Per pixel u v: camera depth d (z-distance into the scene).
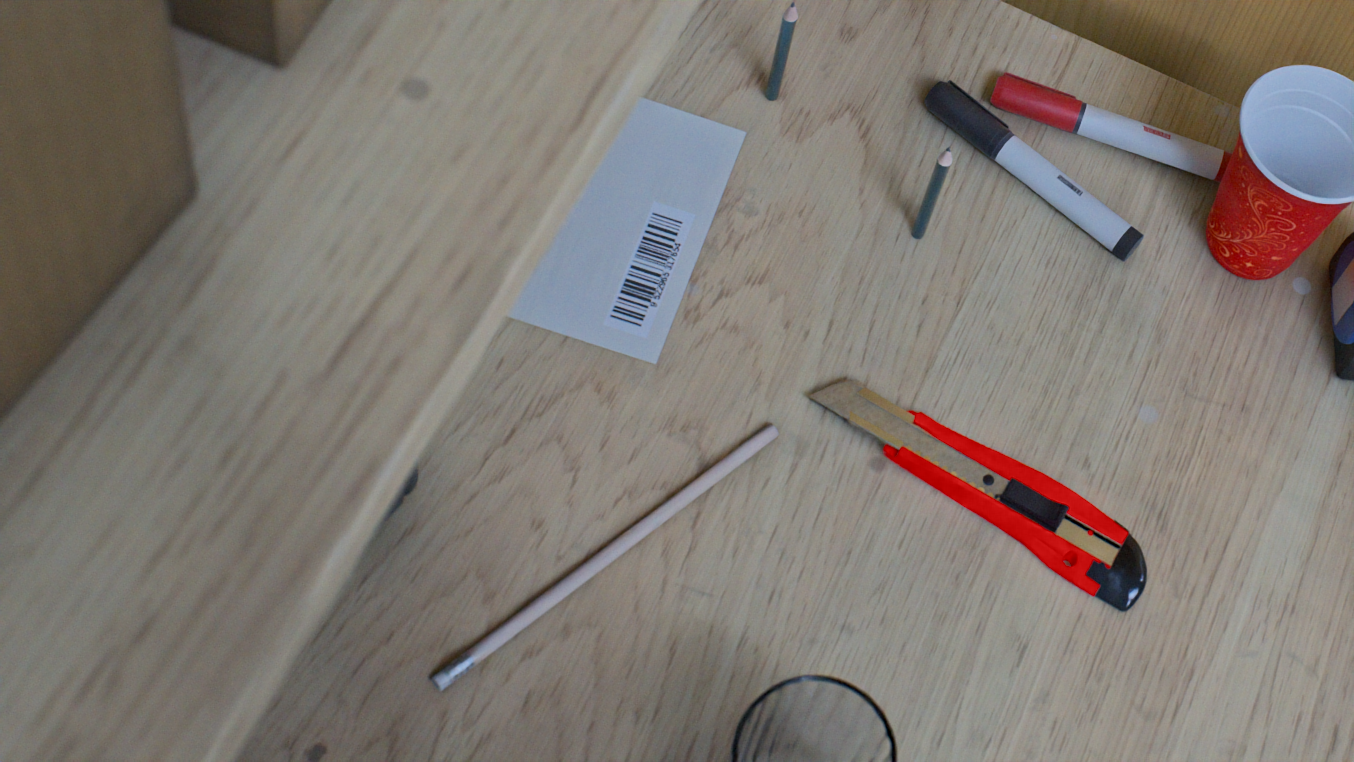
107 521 0.491
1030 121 1.187
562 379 1.042
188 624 0.483
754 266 1.099
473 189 0.557
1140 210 1.173
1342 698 1.052
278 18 0.542
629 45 0.591
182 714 0.473
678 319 1.073
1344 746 1.039
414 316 0.535
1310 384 1.141
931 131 1.168
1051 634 1.033
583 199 1.095
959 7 1.216
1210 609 1.060
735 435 1.048
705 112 1.140
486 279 0.545
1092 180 1.176
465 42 0.579
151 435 0.503
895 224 1.132
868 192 1.138
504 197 0.558
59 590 0.480
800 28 1.183
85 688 0.471
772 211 1.118
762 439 1.043
